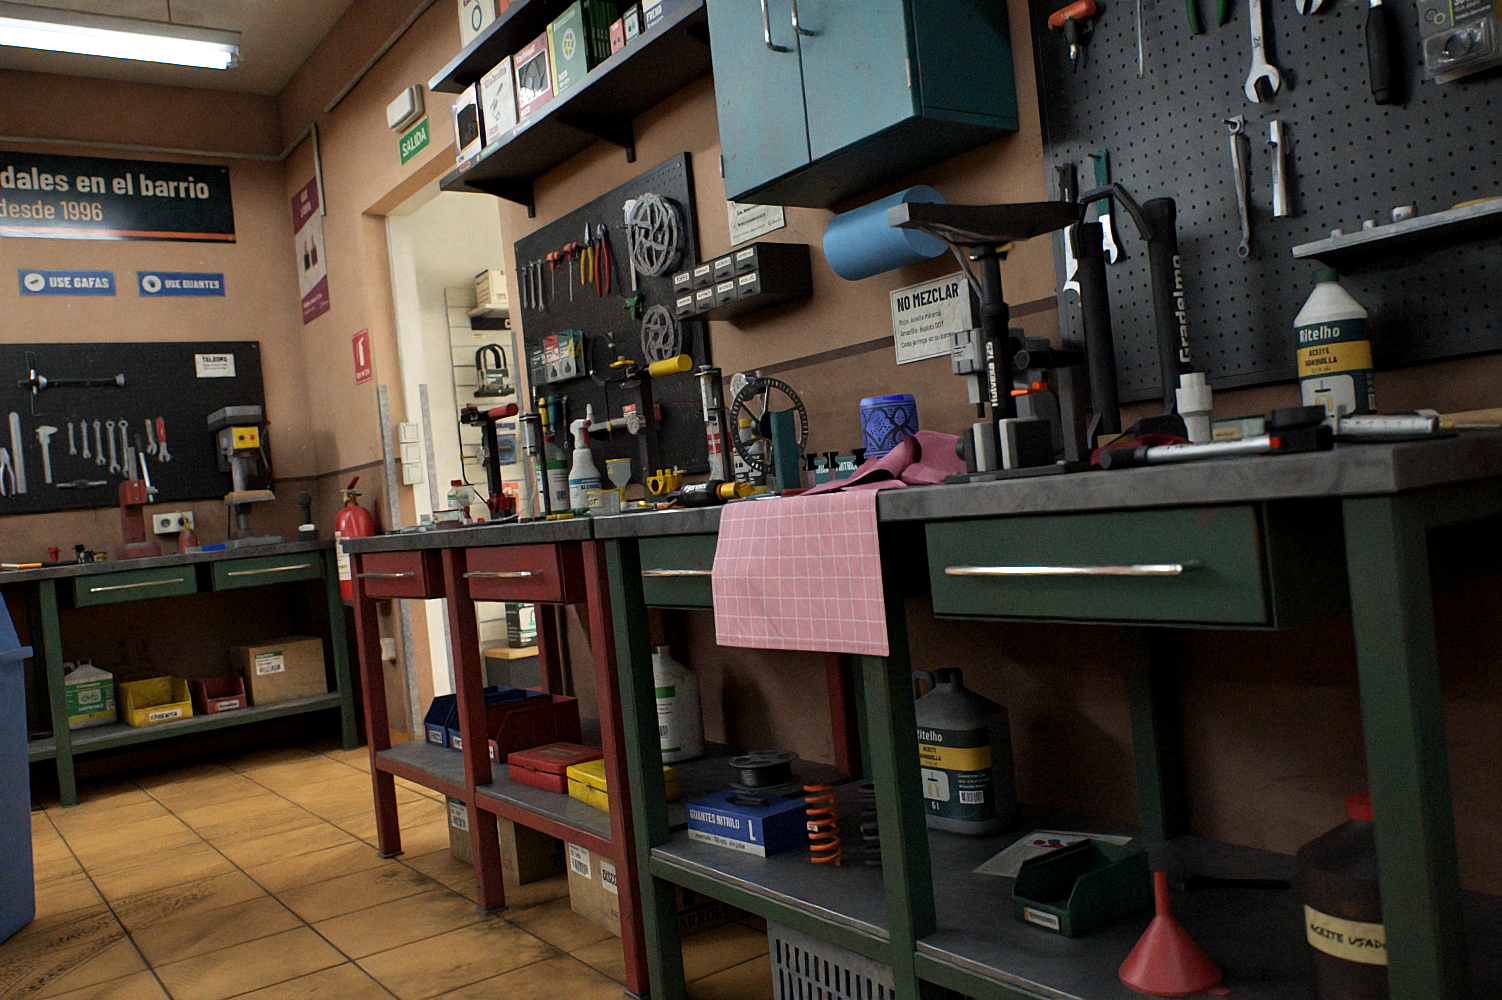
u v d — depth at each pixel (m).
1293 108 1.730
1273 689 1.854
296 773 4.811
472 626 2.872
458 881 3.146
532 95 3.256
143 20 4.169
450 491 6.175
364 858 3.459
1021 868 1.679
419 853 3.453
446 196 6.248
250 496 5.184
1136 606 1.286
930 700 2.140
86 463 5.230
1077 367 1.495
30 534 5.112
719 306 2.711
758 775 2.565
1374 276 1.658
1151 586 1.268
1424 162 1.593
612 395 3.383
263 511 5.651
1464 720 1.631
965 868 1.911
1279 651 1.840
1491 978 1.355
